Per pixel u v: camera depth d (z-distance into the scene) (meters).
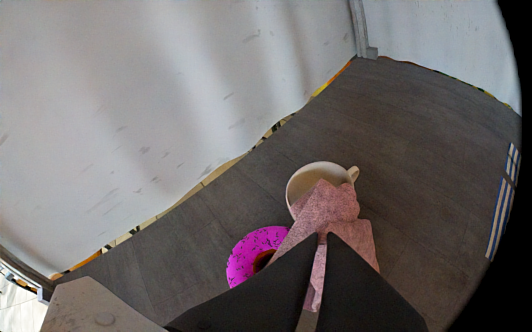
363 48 0.529
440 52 0.276
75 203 0.291
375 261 0.137
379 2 0.399
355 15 0.479
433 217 0.133
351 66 0.538
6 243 0.206
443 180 0.154
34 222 0.243
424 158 0.207
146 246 0.323
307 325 0.132
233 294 0.056
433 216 0.134
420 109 0.280
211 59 0.331
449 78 0.265
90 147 0.279
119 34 0.255
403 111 0.307
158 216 1.527
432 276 0.073
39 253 0.255
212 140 0.402
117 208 0.339
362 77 0.469
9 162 0.201
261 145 0.435
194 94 0.350
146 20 0.270
